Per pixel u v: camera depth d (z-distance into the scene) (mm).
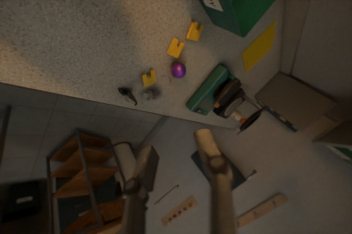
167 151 1993
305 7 398
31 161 1372
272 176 1194
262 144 1276
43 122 1160
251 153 1325
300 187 1067
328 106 728
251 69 654
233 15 240
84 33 223
